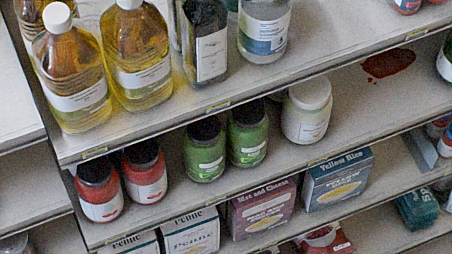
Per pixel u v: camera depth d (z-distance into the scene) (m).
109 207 1.729
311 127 1.796
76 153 1.512
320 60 1.591
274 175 1.846
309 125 1.788
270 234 2.125
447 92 1.922
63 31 1.316
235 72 1.580
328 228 2.404
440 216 2.513
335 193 2.099
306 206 2.131
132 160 1.667
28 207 1.654
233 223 2.033
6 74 1.506
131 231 1.811
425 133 2.240
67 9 1.309
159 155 1.699
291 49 1.600
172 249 1.989
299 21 1.625
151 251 1.948
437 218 2.464
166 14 1.630
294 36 1.612
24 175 1.681
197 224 1.931
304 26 1.621
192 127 1.698
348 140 1.873
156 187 1.744
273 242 2.138
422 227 2.484
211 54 1.477
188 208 1.813
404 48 1.967
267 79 1.574
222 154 1.752
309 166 1.887
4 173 1.682
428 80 1.934
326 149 1.863
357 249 2.471
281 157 1.855
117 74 1.450
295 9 1.636
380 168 2.199
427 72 1.942
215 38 1.442
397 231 2.494
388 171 2.196
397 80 1.933
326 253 2.377
